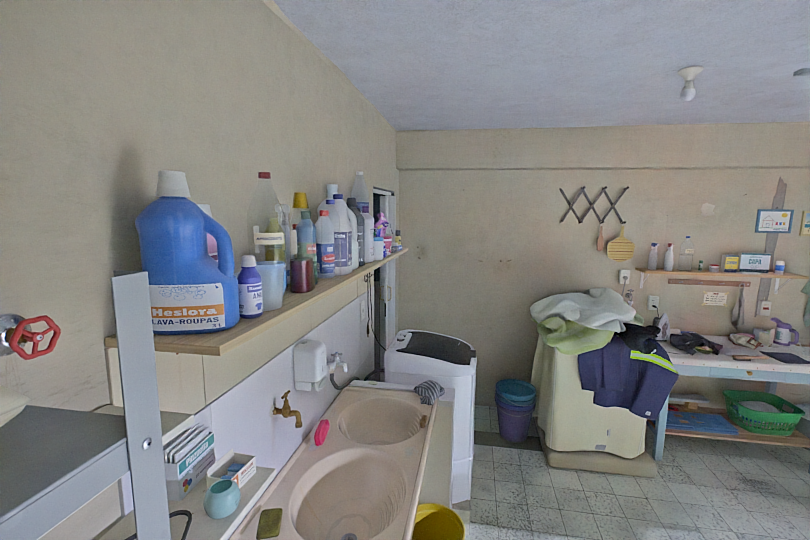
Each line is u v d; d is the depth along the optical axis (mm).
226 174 1084
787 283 3104
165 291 735
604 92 2176
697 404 3162
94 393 725
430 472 2065
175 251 731
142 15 797
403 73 1917
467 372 2136
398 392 2059
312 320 1684
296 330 1533
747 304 3173
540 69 1838
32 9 603
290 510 1268
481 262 3479
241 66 1135
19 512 250
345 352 2138
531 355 3521
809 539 2191
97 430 335
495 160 3181
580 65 1783
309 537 1304
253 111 1204
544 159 3121
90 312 712
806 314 3105
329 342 1890
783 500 2489
